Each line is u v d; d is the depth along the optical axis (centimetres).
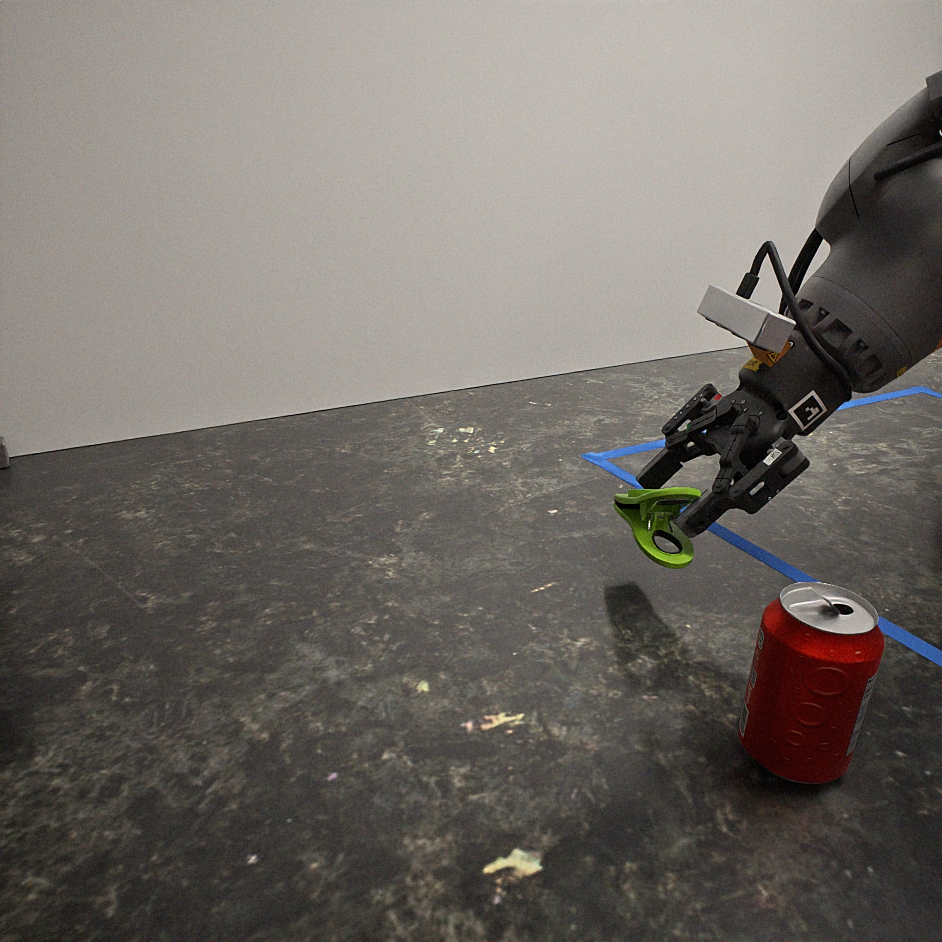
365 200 96.5
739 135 120.7
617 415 105.6
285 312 96.9
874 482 88.5
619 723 52.5
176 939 38.2
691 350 132.9
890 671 58.3
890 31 127.7
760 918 40.1
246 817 44.8
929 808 46.8
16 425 87.1
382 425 100.0
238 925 38.9
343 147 92.9
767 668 46.5
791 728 46.2
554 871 42.2
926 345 59.6
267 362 98.2
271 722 51.7
